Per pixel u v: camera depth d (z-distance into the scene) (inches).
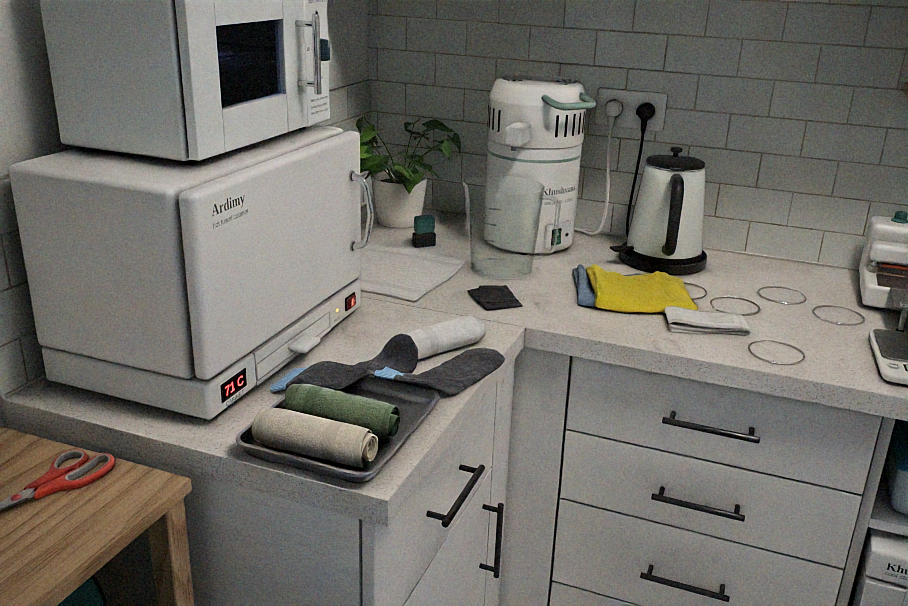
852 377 53.19
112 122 44.25
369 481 41.04
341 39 75.70
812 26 66.75
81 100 44.48
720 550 59.94
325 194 51.78
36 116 46.47
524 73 76.10
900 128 67.02
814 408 54.01
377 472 41.25
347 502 40.62
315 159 49.97
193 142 42.97
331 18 73.51
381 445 43.80
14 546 37.11
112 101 43.79
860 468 54.29
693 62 70.74
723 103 71.00
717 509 57.49
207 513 44.44
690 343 56.96
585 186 77.67
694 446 57.89
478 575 61.01
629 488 60.84
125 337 44.59
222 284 43.38
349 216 55.23
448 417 46.87
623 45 72.25
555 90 66.80
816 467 55.31
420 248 72.86
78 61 43.68
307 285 51.59
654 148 74.28
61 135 45.77
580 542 63.97
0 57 43.82
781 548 58.20
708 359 54.80
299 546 42.86
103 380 46.41
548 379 60.14
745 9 68.01
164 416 45.94
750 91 69.95
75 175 42.17
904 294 61.25
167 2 40.64
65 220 43.24
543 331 58.04
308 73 51.71
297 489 41.50
